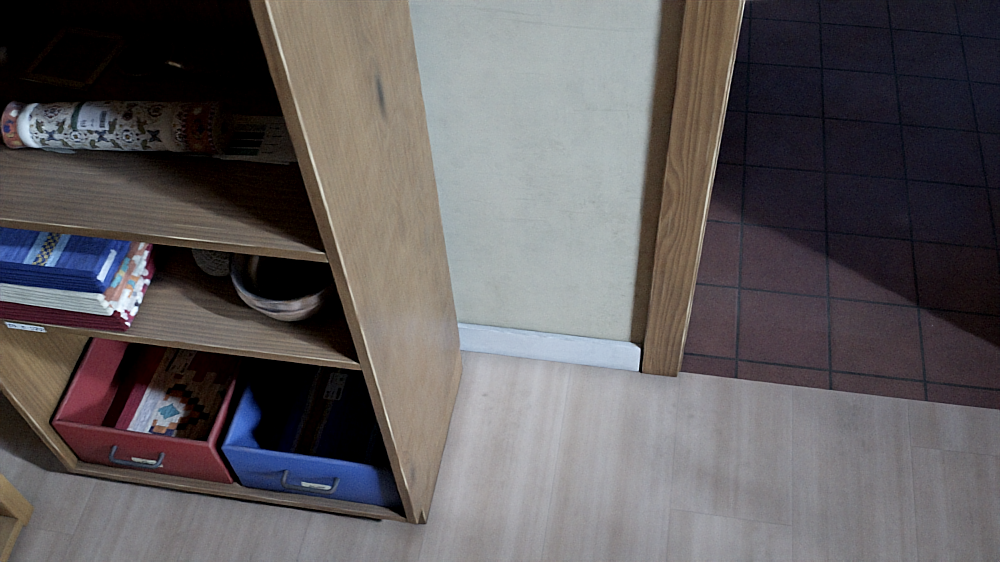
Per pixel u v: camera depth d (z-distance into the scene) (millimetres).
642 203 1771
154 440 1856
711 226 2431
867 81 2716
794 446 2060
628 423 2111
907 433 2064
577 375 2190
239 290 1446
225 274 1561
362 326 1384
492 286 2052
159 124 1329
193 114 1325
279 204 1311
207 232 1288
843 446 2054
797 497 1991
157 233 1291
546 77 1576
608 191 1761
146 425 1982
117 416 2057
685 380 2169
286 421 2029
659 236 1807
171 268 1592
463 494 2031
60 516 2046
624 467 2050
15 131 1359
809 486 2004
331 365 1480
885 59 2767
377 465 1793
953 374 2143
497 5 1482
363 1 1235
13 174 1373
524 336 2154
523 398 2162
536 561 1938
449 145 1739
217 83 1466
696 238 1793
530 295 2053
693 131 1589
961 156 2530
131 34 1548
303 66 1057
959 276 2301
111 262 1447
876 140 2579
